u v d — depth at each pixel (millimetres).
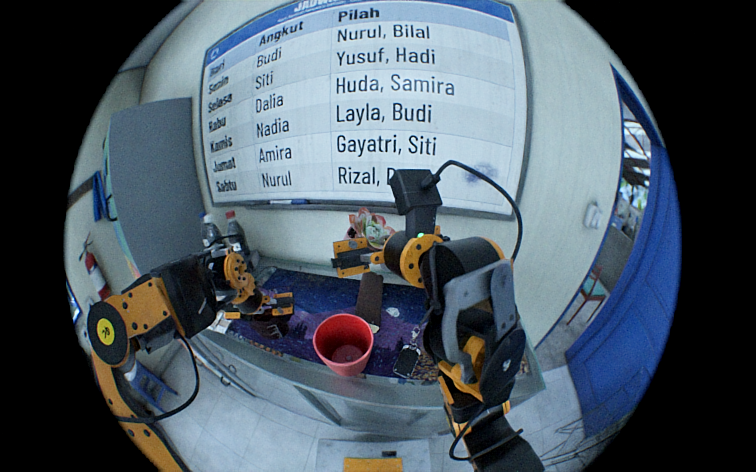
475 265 117
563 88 208
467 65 273
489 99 306
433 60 285
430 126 376
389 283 566
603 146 228
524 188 404
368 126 400
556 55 147
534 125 310
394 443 475
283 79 348
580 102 200
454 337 111
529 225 450
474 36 217
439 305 144
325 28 258
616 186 260
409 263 180
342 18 238
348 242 233
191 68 282
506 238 487
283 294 353
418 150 410
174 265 132
